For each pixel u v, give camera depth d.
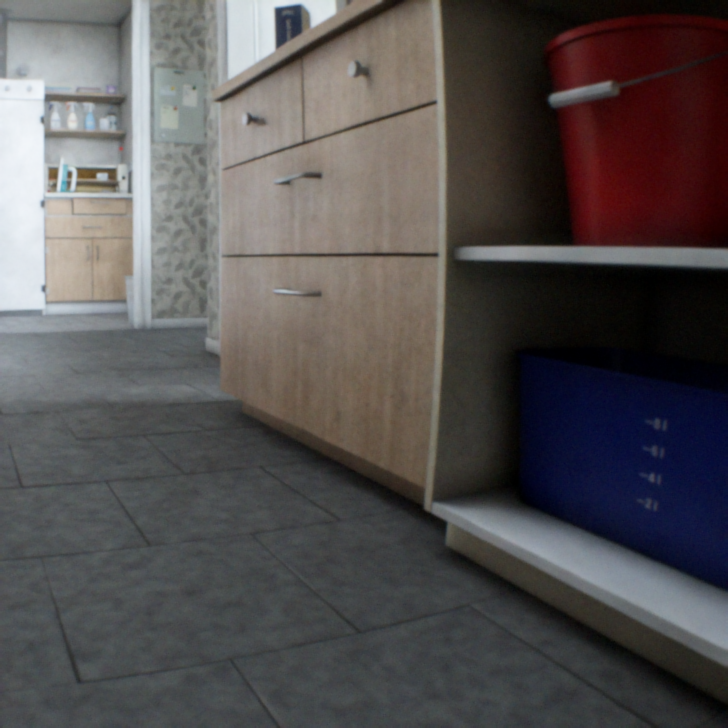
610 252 0.580
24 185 4.846
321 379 1.239
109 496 1.137
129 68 5.221
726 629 0.465
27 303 4.963
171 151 3.857
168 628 0.707
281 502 1.096
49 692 0.586
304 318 1.293
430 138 0.894
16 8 4.979
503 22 0.800
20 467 1.294
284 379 1.387
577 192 0.704
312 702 0.564
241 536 0.961
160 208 3.884
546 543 0.696
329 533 0.959
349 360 1.142
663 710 0.476
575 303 0.888
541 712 0.510
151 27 3.729
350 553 0.886
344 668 0.615
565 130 0.709
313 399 1.271
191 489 1.171
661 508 0.608
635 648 0.572
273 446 1.438
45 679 0.609
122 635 0.692
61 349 3.070
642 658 0.561
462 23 0.782
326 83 1.153
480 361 0.849
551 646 0.611
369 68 1.020
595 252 0.599
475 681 0.571
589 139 0.662
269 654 0.649
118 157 5.613
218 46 2.627
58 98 5.324
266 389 1.474
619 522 0.665
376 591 0.772
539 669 0.576
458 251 0.806
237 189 1.576
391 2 0.930
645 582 0.575
